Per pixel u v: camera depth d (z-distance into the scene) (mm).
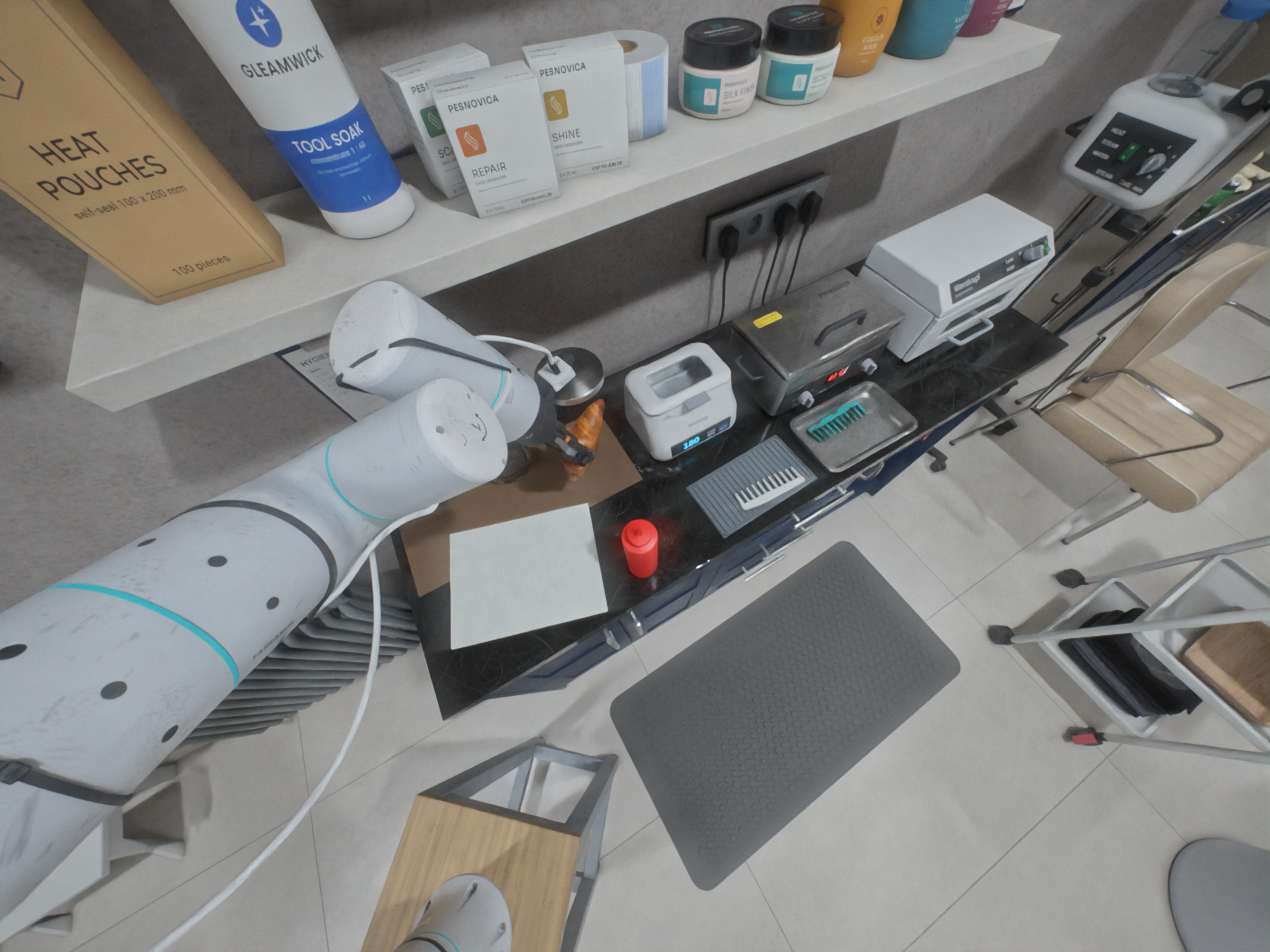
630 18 474
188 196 312
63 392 477
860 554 1616
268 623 249
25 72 241
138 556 219
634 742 1345
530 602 701
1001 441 1838
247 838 1271
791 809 1247
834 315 796
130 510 629
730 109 466
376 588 397
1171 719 1320
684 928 1137
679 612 1390
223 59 277
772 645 1465
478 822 665
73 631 183
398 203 384
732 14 522
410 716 1413
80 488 568
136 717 187
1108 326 1368
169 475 617
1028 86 918
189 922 200
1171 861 1161
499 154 361
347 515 338
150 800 1328
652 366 769
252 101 297
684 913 1151
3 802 150
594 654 1148
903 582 1560
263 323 343
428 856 647
